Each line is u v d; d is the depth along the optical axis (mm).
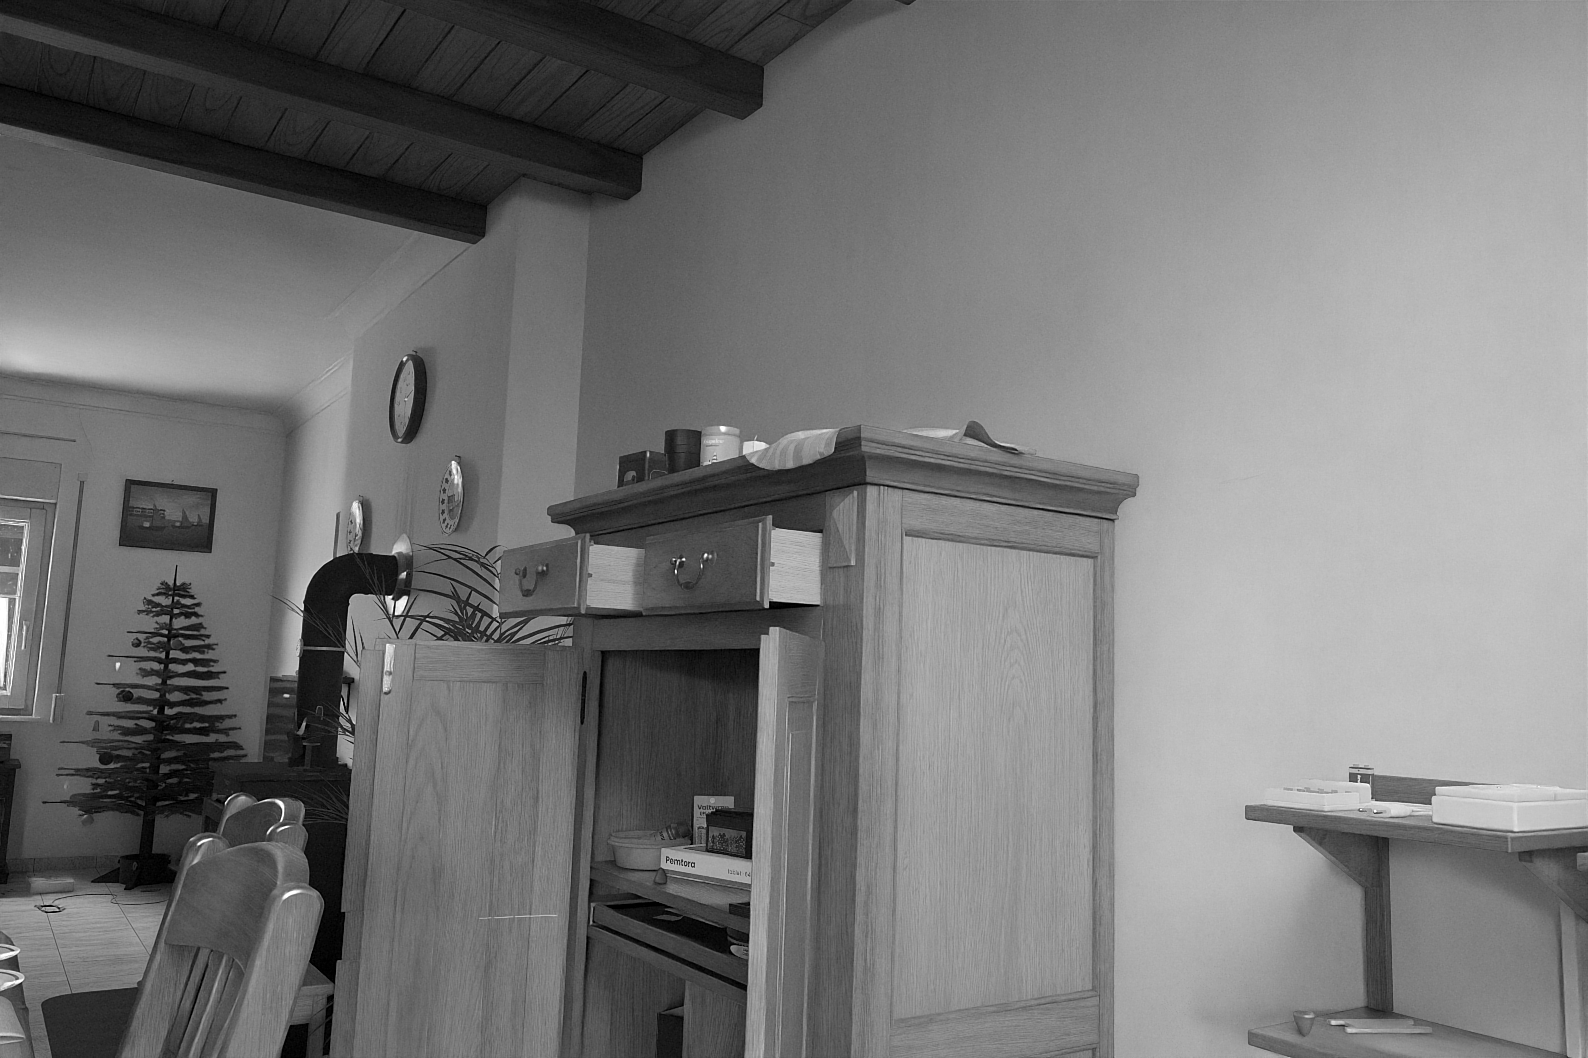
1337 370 1716
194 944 1420
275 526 7731
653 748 2494
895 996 1634
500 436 3818
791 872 1437
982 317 2351
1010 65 2357
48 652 6994
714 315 3243
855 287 2715
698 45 3042
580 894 2304
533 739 2311
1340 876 1637
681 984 2482
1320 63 1788
